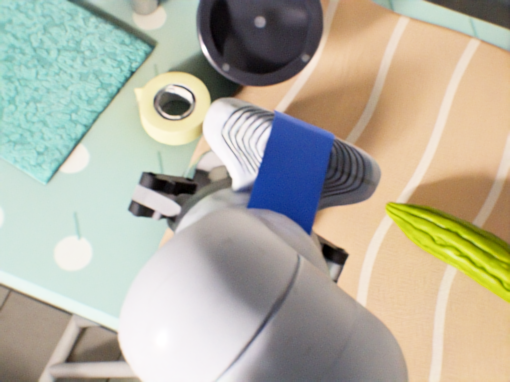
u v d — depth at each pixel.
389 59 0.922
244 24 0.871
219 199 0.536
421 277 0.836
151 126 0.870
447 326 0.820
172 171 0.873
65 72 0.908
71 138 0.880
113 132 0.887
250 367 0.367
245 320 0.367
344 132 0.890
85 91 0.900
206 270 0.368
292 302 0.375
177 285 0.368
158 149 0.881
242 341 0.366
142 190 0.637
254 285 0.370
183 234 0.387
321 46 0.925
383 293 0.830
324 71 0.915
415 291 0.831
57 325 1.740
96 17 0.931
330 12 0.940
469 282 0.835
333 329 0.378
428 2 1.026
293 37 0.879
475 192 0.869
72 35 0.924
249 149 0.544
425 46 0.928
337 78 0.913
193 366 0.369
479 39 0.931
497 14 1.002
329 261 0.646
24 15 0.932
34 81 0.904
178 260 0.375
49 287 0.828
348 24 0.936
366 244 0.847
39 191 0.863
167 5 0.942
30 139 0.880
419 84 0.911
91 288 0.828
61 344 1.701
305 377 0.370
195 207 0.555
